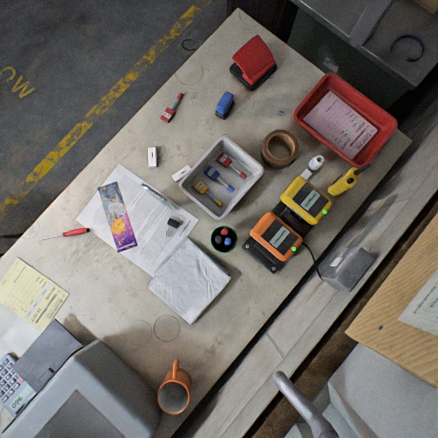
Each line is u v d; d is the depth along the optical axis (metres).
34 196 1.841
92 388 0.690
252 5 1.595
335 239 0.966
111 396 0.689
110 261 0.896
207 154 0.886
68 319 0.874
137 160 0.936
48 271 0.893
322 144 0.941
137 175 0.930
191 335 0.868
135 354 0.861
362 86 1.253
